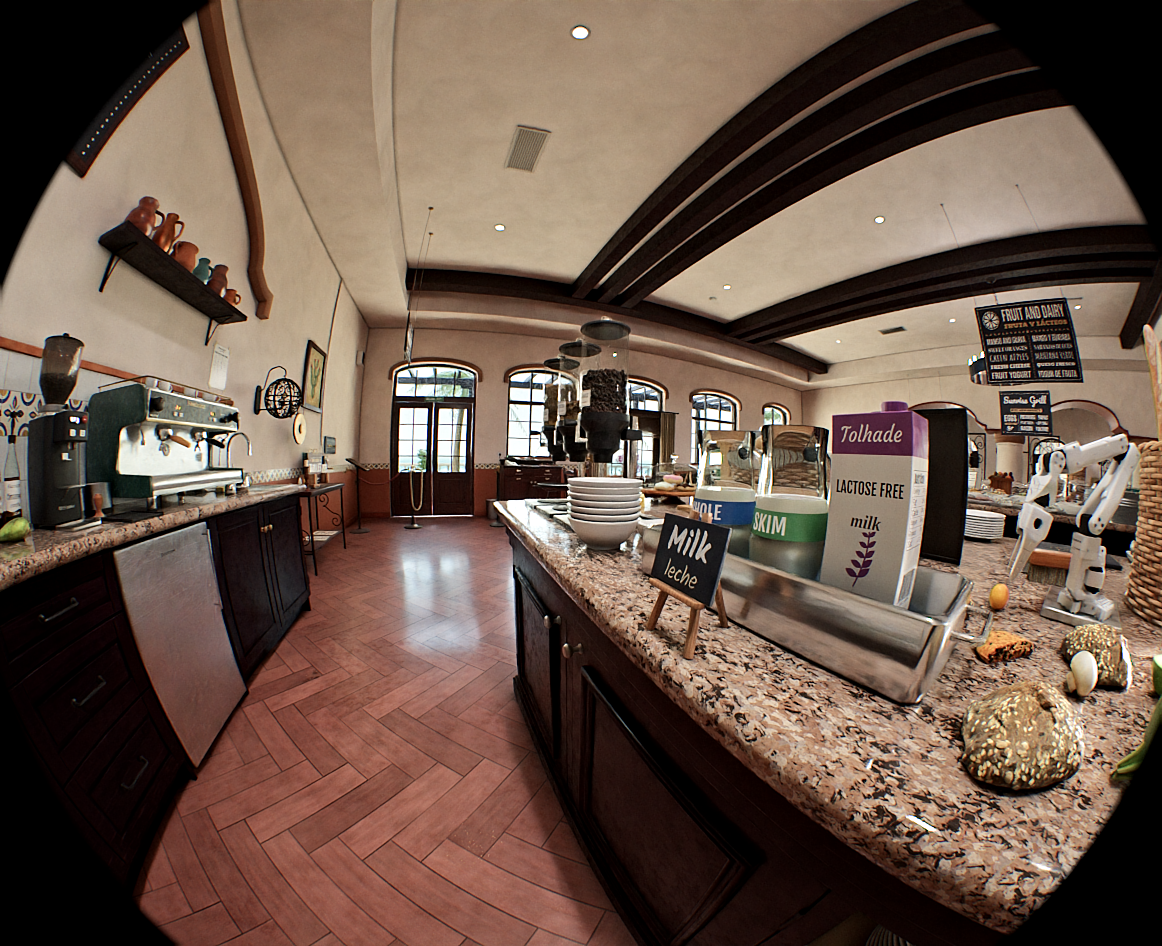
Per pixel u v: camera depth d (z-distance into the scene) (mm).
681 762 351
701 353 7284
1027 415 2374
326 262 2844
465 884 475
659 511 1233
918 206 1767
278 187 1352
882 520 241
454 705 1314
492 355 6326
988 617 155
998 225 1213
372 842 528
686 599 290
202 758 451
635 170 2524
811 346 6879
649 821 399
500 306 5484
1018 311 1202
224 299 1105
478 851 602
